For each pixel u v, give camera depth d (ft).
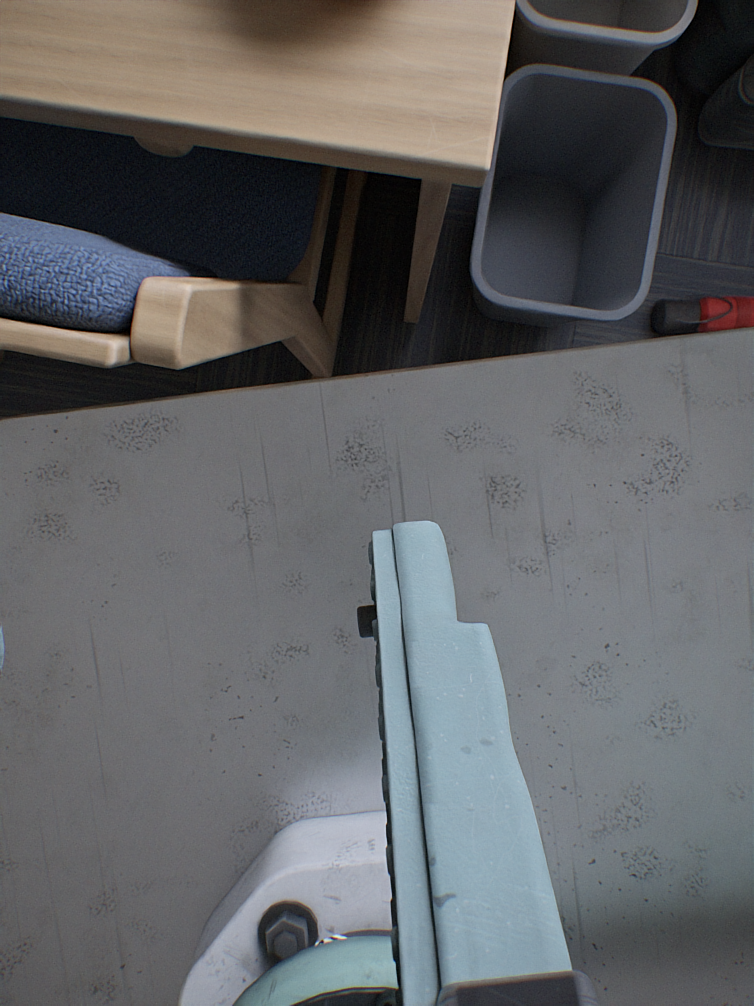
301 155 1.294
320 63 1.233
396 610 0.356
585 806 1.298
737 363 1.249
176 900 1.315
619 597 1.275
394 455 1.264
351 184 3.538
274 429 1.263
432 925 0.237
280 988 0.999
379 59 1.232
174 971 1.323
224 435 1.265
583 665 1.283
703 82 3.444
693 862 1.303
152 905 1.316
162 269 1.334
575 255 3.681
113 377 3.751
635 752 1.292
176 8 1.230
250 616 1.283
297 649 1.286
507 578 1.275
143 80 1.237
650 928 1.311
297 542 1.275
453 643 0.331
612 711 1.288
